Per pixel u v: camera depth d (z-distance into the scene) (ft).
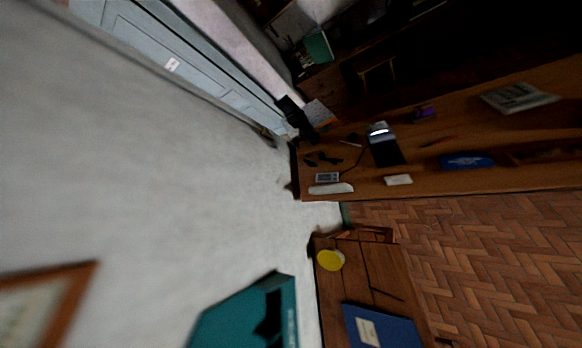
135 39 3.481
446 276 3.375
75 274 0.807
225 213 1.689
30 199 0.807
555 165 1.398
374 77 6.308
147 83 1.466
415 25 3.634
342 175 2.502
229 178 1.882
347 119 6.301
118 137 1.171
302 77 5.005
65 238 0.853
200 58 3.929
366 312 2.064
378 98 5.856
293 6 4.146
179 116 1.620
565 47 3.613
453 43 3.931
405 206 4.218
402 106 5.241
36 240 0.785
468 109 1.897
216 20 3.201
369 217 4.601
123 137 1.195
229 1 3.422
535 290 2.749
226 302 1.372
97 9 2.937
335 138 2.836
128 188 1.125
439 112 2.059
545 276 2.742
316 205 3.713
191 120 1.719
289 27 4.625
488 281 3.050
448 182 1.759
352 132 2.684
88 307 0.843
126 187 1.118
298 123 2.025
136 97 1.354
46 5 1.085
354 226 4.736
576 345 2.400
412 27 3.791
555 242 2.805
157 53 3.803
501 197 3.341
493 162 1.587
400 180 1.989
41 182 0.849
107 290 0.910
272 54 4.612
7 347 0.644
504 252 3.068
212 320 1.245
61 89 1.017
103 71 1.226
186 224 1.352
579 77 1.504
